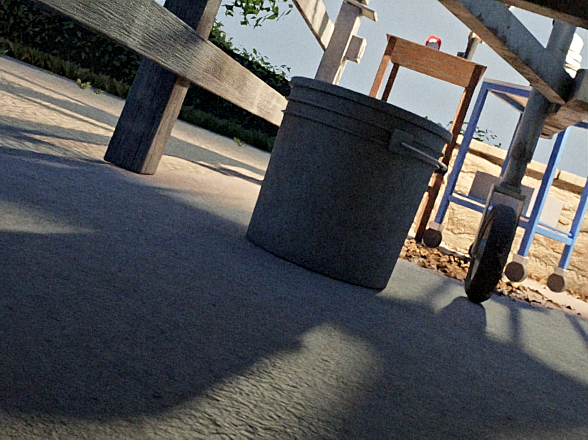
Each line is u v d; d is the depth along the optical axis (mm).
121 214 936
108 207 953
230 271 825
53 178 1026
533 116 1476
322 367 576
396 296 1101
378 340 748
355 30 2601
